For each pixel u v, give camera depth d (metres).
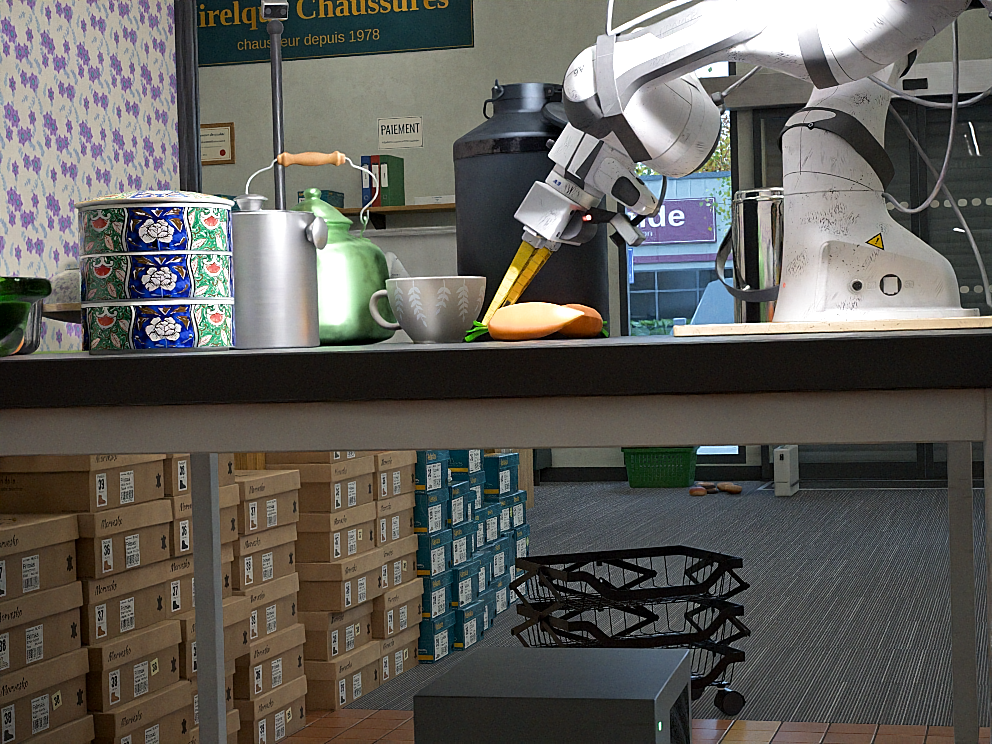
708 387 1.229
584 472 11.347
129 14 2.948
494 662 2.673
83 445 1.339
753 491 10.335
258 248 1.941
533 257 2.026
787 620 5.763
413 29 11.569
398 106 11.614
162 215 1.686
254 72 11.871
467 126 11.495
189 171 3.129
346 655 4.643
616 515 9.207
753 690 4.667
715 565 7.153
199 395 1.308
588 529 8.591
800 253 2.017
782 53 1.763
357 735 4.272
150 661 3.565
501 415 1.270
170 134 3.099
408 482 5.100
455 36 11.496
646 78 1.825
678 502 9.805
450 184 11.535
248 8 11.865
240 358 1.300
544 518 9.161
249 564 4.135
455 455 5.805
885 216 2.016
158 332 1.687
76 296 2.305
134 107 2.958
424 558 5.174
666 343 1.235
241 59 11.888
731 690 4.379
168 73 3.097
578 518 9.113
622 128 1.867
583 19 11.277
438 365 1.269
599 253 2.403
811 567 7.012
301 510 4.569
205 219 1.709
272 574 4.257
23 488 3.419
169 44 3.104
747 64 11.014
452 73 11.512
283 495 4.296
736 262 2.445
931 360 1.196
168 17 3.103
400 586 4.994
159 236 1.686
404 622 5.015
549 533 8.467
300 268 1.968
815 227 2.007
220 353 1.400
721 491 10.393
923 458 10.735
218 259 1.723
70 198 2.726
